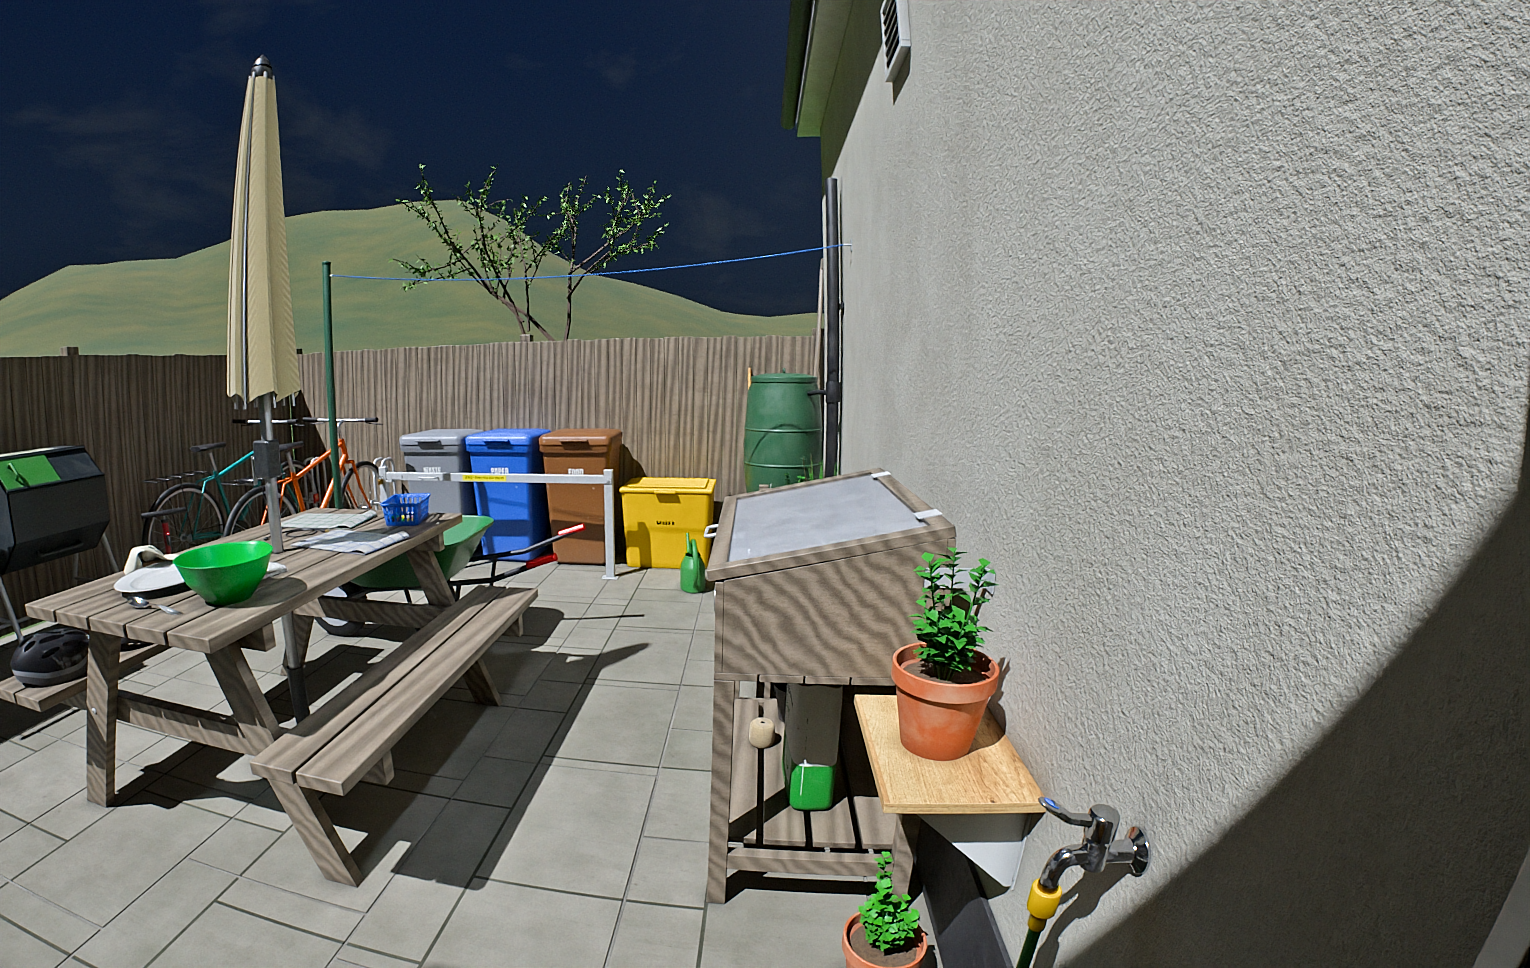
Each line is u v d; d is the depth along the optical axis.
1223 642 0.516
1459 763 0.256
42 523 2.492
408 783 1.926
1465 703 0.259
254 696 1.426
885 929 1.082
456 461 4.337
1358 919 0.305
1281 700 0.429
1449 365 0.282
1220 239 0.516
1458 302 0.271
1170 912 0.528
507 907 1.426
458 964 1.244
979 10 1.094
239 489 4.578
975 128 1.204
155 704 1.559
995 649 1.147
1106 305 0.755
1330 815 0.355
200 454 4.185
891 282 2.135
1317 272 0.396
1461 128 0.249
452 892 1.468
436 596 2.421
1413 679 0.301
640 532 4.226
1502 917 0.158
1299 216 0.408
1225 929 0.442
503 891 1.480
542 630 3.223
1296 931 0.360
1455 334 0.276
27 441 2.890
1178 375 0.604
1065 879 0.767
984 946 0.983
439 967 1.232
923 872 1.426
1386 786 0.309
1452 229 0.269
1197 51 0.504
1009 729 1.044
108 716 1.560
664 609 3.502
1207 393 0.554
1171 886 0.536
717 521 4.629
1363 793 0.328
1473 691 0.254
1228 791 0.479
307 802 1.439
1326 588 0.391
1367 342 0.351
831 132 3.551
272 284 1.802
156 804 1.690
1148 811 0.604
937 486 1.601
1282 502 0.447
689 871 1.554
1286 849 0.393
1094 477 0.799
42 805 1.589
